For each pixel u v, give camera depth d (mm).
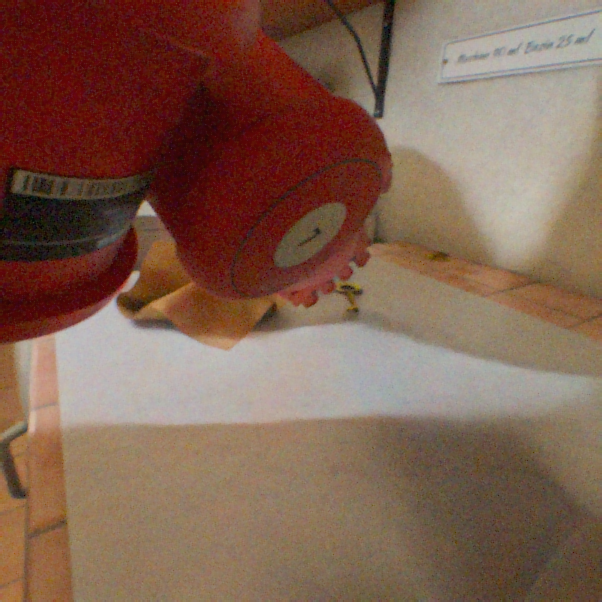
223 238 102
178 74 73
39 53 56
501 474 210
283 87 105
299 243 126
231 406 255
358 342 348
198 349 323
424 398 273
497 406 268
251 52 111
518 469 214
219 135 100
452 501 193
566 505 193
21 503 1176
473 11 572
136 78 66
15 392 1684
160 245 392
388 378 295
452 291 487
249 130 95
